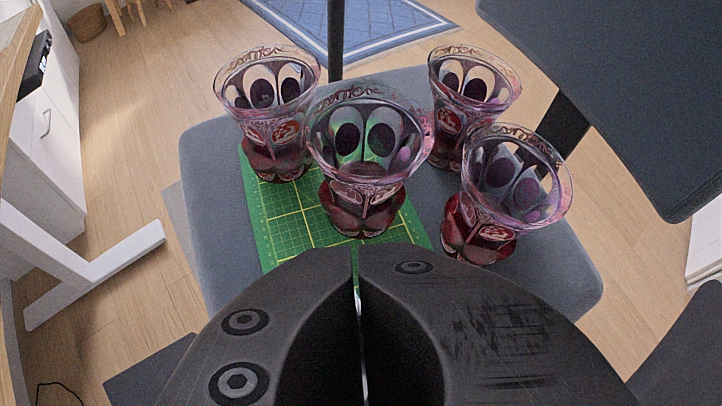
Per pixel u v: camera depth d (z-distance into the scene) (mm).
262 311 54
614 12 232
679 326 144
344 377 72
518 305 50
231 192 375
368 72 1315
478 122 330
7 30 286
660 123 234
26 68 265
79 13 1469
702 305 146
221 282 321
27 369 616
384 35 1471
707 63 166
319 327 58
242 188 379
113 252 819
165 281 831
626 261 944
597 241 979
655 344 786
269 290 64
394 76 497
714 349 127
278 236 349
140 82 1264
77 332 711
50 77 840
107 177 993
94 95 1226
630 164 287
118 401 568
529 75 1423
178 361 682
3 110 200
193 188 377
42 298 708
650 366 132
